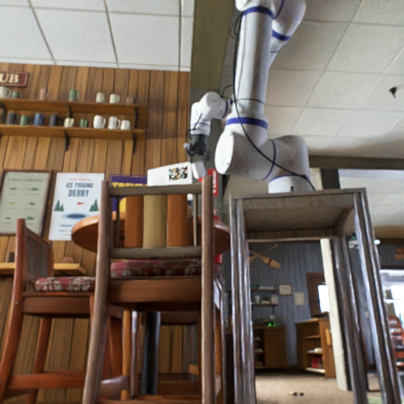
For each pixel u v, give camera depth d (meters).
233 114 1.362
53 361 2.766
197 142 1.942
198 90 3.729
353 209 1.192
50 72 3.678
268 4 1.395
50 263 2.219
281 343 7.957
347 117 4.583
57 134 3.371
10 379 1.647
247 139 1.331
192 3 3.059
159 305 1.739
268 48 1.401
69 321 2.873
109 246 1.416
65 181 3.277
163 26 3.277
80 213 3.184
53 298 1.774
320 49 3.536
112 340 2.083
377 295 1.071
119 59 3.651
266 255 9.197
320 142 5.137
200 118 1.934
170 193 1.437
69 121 3.359
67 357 2.783
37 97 3.561
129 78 3.723
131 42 3.448
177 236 1.404
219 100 1.849
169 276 1.403
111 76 3.712
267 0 1.393
